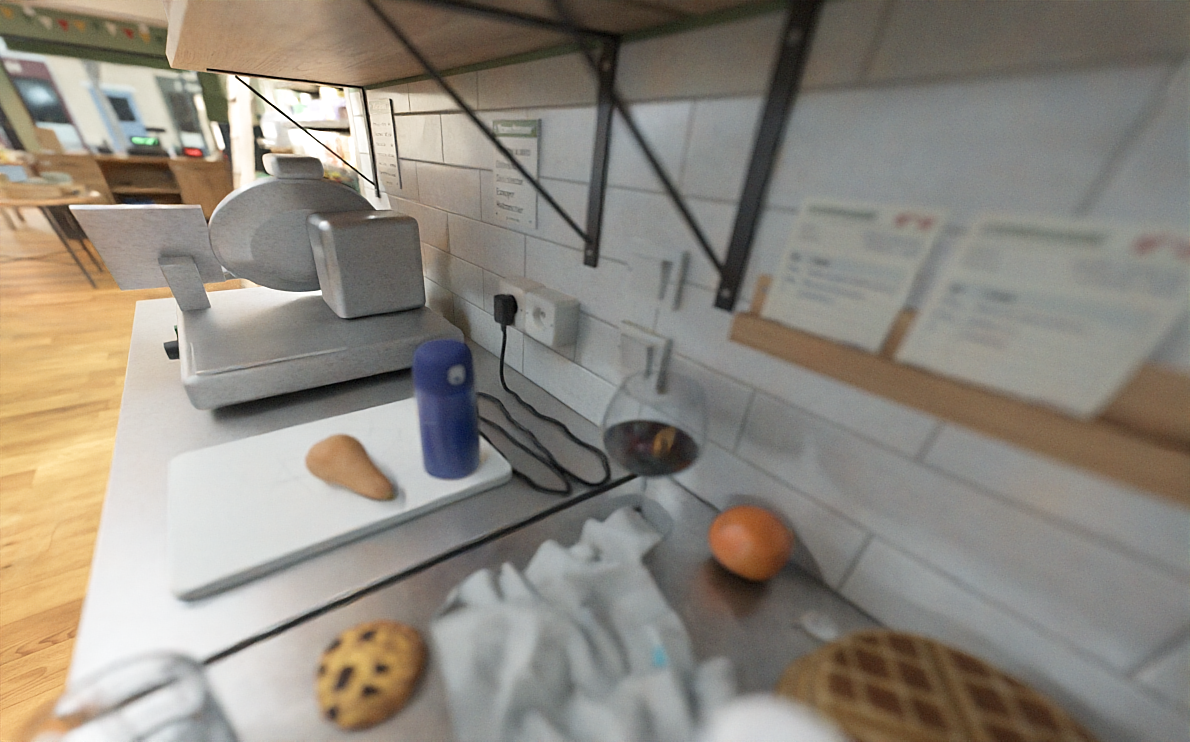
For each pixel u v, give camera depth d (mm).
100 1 6282
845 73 357
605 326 669
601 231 620
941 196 332
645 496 610
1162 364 278
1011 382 322
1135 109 262
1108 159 273
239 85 3059
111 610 445
